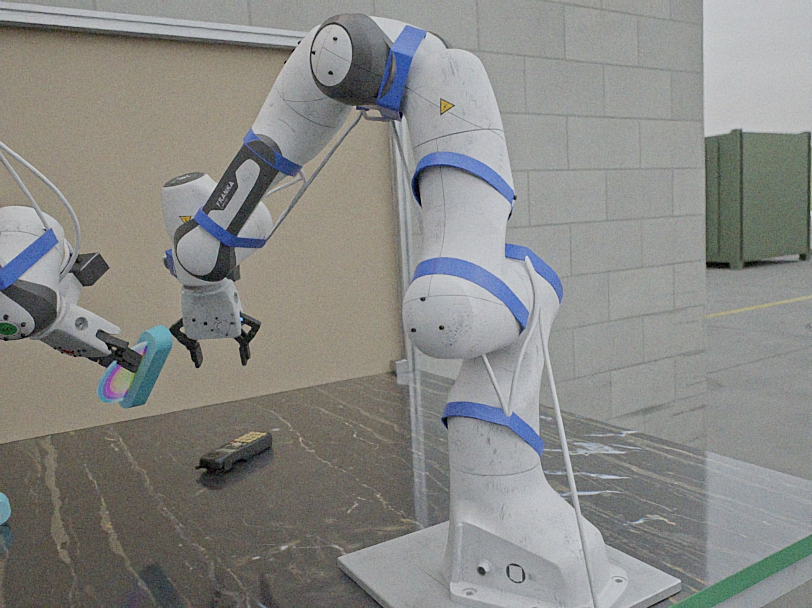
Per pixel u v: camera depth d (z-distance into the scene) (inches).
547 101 98.44
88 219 63.97
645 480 44.96
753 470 45.61
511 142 95.52
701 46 115.29
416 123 31.07
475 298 28.09
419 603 31.02
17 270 31.44
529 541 29.97
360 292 79.34
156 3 70.24
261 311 73.30
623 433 54.65
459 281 28.19
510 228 96.45
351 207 78.01
